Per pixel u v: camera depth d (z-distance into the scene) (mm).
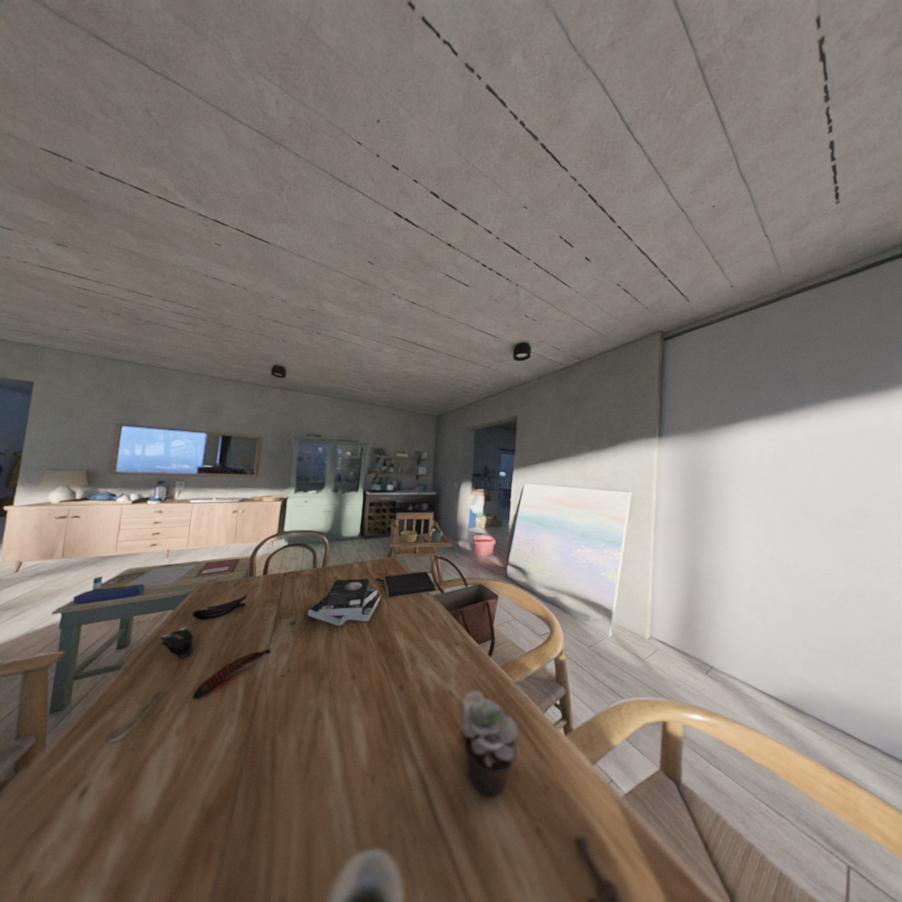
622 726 525
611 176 834
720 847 482
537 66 617
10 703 1000
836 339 1133
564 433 2238
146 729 436
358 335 1911
